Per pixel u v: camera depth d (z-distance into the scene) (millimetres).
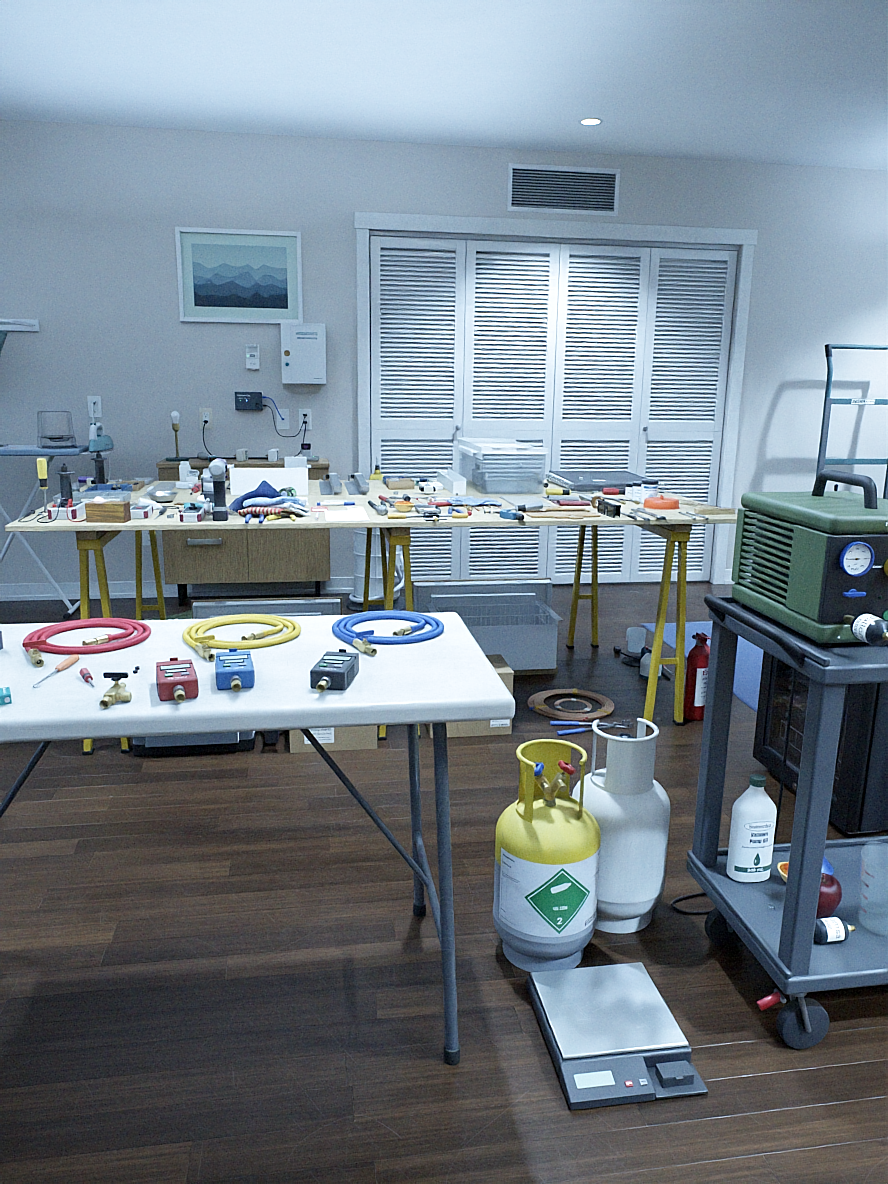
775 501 1701
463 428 5255
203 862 2352
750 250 5231
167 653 1688
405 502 3123
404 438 5214
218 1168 1445
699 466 5550
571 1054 1634
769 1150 1495
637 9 3050
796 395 5508
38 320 4722
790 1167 1463
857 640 1573
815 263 5330
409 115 4321
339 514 2999
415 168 4849
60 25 3269
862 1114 1572
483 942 2036
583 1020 1721
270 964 1949
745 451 5541
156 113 4352
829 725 1513
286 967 1940
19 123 4501
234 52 3515
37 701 1431
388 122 4444
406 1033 1750
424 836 2504
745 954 2008
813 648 1577
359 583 4950
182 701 1409
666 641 4417
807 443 5594
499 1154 1480
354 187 4822
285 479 3496
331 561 5286
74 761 2953
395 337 5093
